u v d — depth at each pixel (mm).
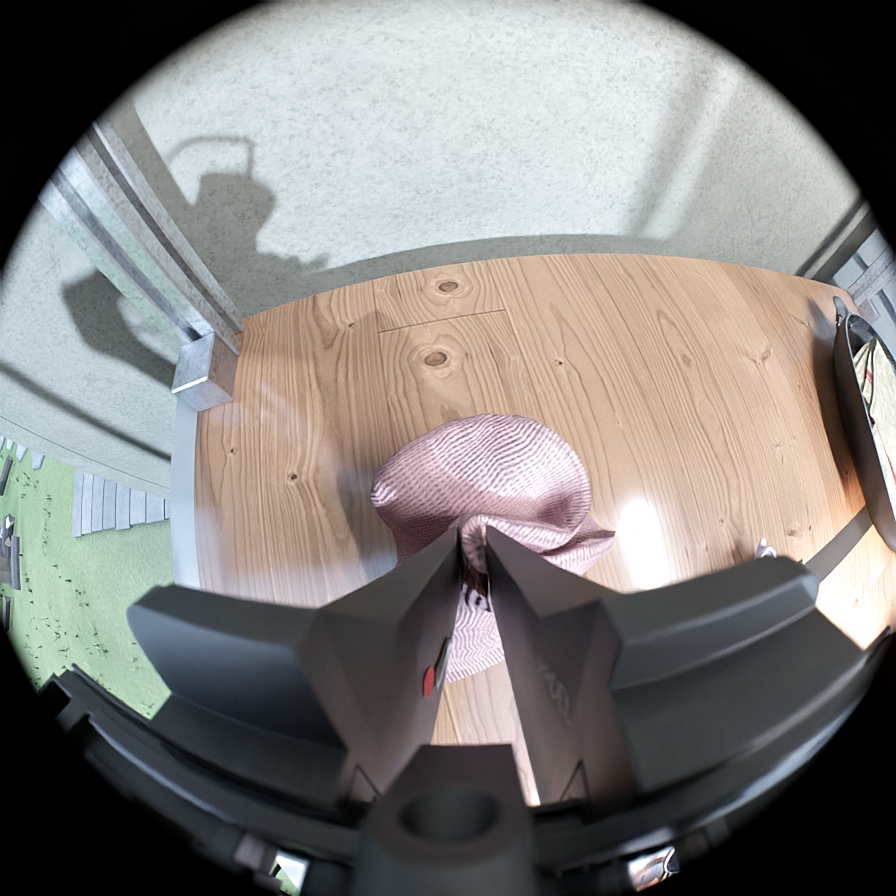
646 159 241
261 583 176
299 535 186
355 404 211
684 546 176
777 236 324
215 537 185
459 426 126
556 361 217
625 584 171
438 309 232
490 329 226
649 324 227
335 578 178
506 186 282
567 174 269
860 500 169
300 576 178
